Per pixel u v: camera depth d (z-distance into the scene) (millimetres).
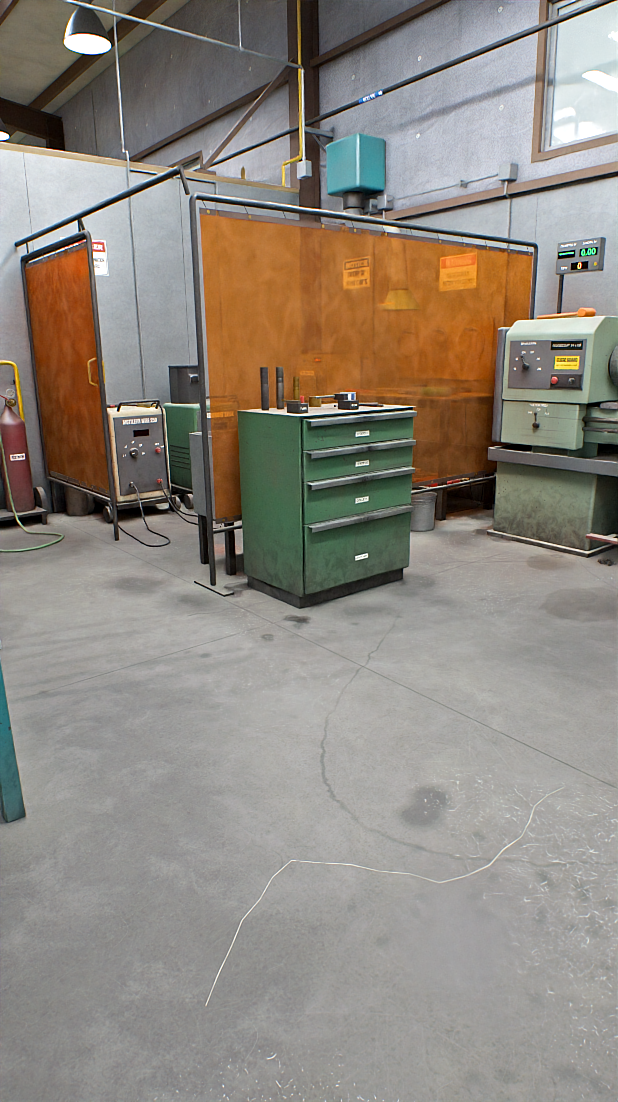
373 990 1278
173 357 5701
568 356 3843
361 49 5561
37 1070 1135
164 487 5147
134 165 5158
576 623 3000
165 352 5647
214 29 6986
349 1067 1135
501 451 4207
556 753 2031
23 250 4810
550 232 4589
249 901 1498
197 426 5213
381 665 2634
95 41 6250
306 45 5891
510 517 4343
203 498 3775
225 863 1614
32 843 1688
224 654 2757
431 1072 1124
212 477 3655
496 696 2378
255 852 1648
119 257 5242
